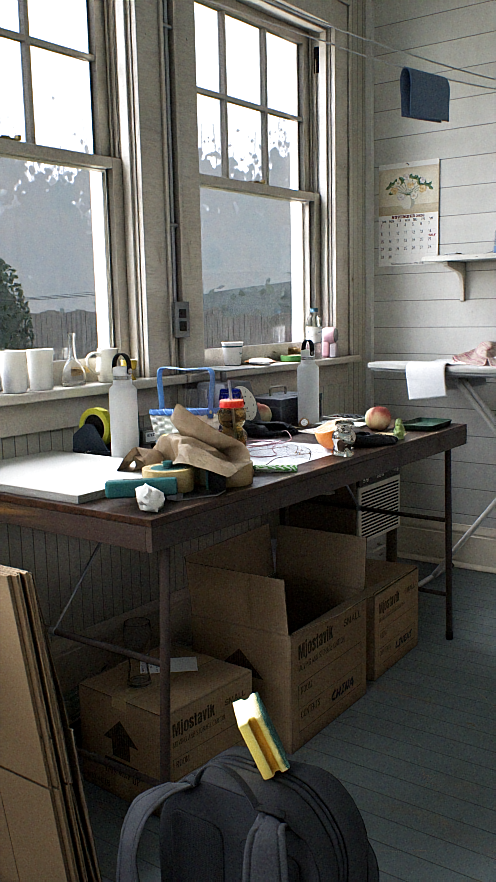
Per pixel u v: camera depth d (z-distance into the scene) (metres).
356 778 2.085
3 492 1.904
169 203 2.740
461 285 3.563
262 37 3.263
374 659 2.606
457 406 3.675
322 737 2.286
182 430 1.978
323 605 2.576
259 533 2.603
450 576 2.885
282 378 3.323
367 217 3.770
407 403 3.812
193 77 2.778
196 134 2.811
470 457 3.672
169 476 1.803
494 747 2.217
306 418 2.840
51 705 1.482
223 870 1.268
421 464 3.813
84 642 1.872
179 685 2.038
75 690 2.360
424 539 3.833
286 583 2.641
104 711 2.013
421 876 1.723
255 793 1.232
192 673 2.105
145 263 2.665
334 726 2.345
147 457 1.970
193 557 2.340
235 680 2.071
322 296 3.612
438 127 3.555
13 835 1.630
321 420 2.997
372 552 3.217
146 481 1.764
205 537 3.040
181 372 2.851
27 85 2.406
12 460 2.207
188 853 1.298
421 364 3.297
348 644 2.417
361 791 2.029
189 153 2.790
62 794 1.519
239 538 2.518
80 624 2.585
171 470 1.820
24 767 1.535
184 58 2.737
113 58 2.605
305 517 3.235
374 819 1.917
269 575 2.915
